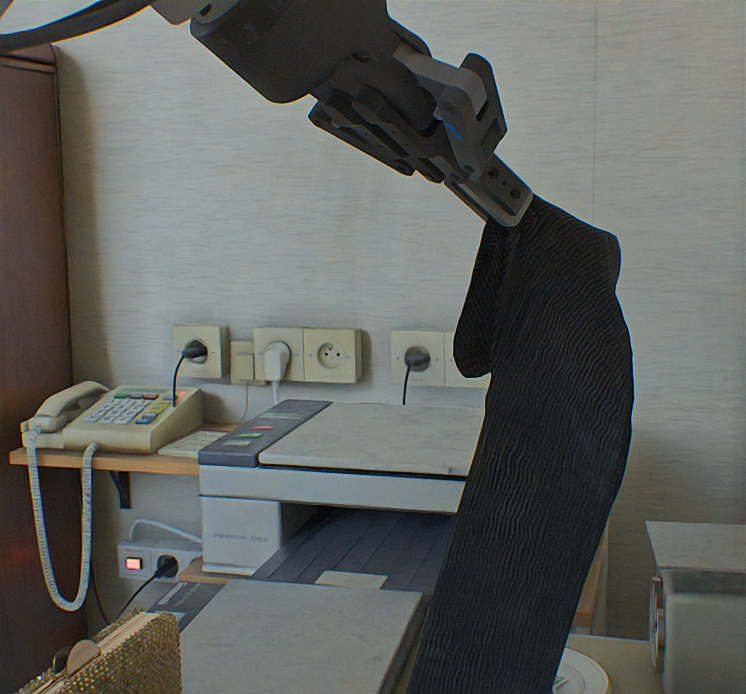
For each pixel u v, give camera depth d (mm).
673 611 838
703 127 1441
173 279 1684
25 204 1594
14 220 1568
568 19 1465
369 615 951
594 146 1482
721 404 1492
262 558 1226
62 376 1706
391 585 1091
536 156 1505
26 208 1596
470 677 551
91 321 1734
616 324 489
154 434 1498
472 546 541
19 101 1571
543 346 517
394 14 1526
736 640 833
